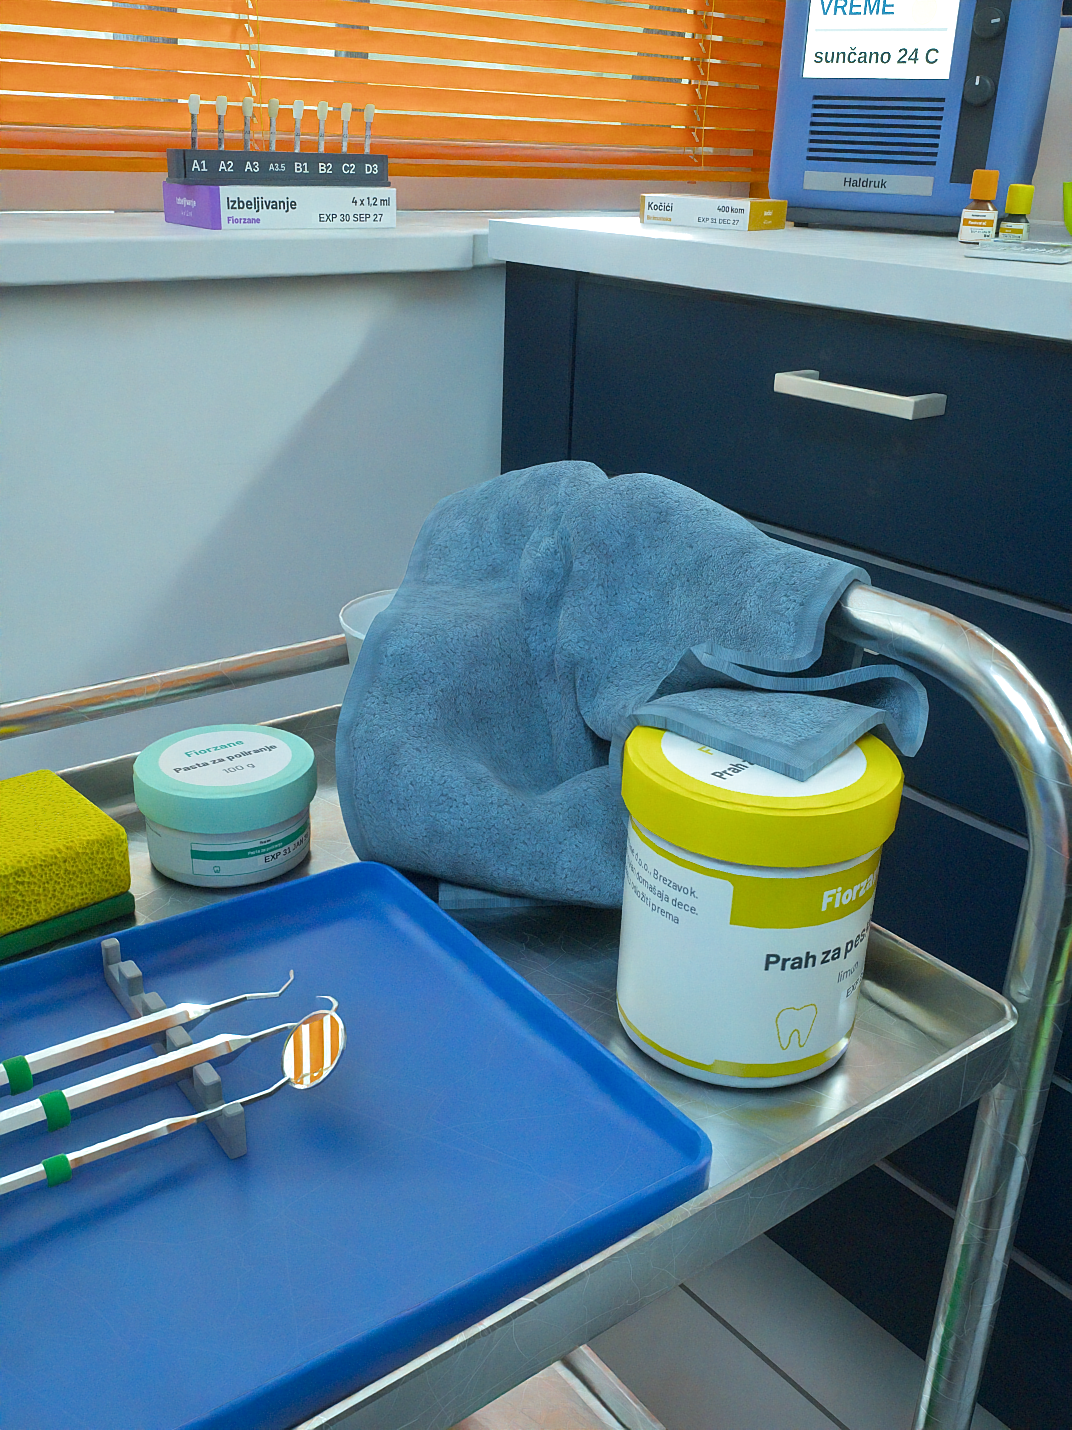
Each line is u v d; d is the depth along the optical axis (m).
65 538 0.969
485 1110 0.382
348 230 1.033
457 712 0.496
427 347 1.113
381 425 1.110
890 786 0.378
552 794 0.487
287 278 1.013
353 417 1.090
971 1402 0.474
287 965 0.445
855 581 0.439
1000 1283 0.453
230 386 1.012
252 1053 0.402
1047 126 1.305
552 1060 0.403
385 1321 0.296
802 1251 1.082
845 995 0.399
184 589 1.044
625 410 1.023
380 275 1.063
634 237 0.953
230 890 0.495
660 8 3.892
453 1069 0.399
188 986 0.432
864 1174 1.007
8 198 1.084
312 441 1.073
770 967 0.382
